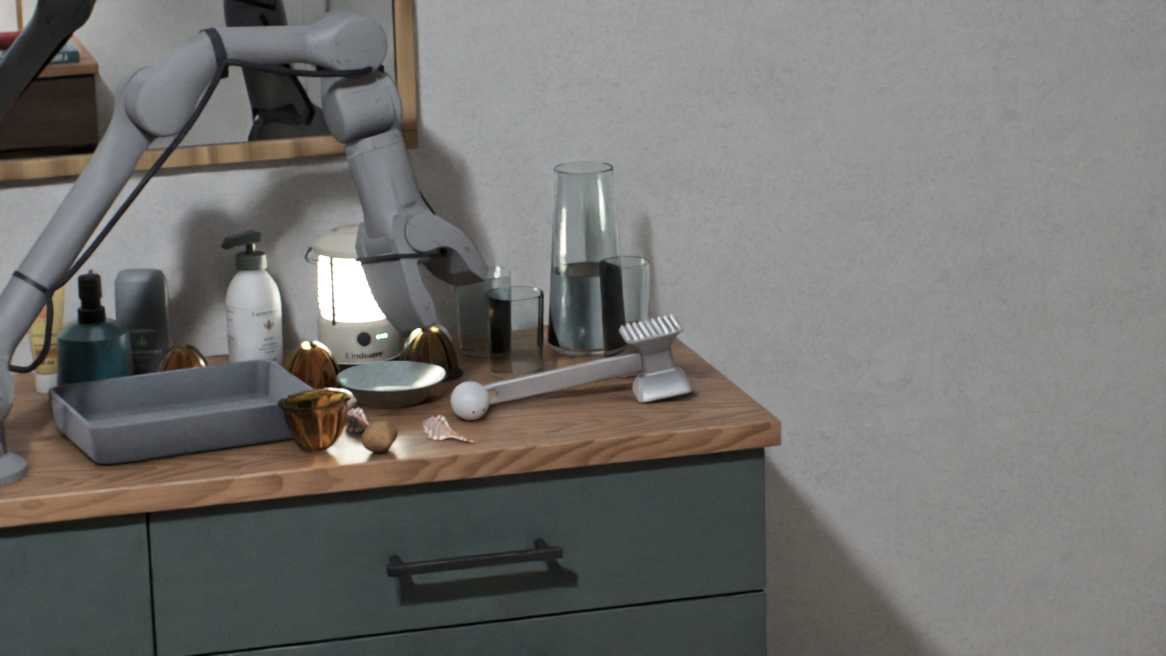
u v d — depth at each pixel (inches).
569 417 148.23
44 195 156.75
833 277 168.14
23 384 155.80
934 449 171.82
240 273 154.49
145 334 155.78
